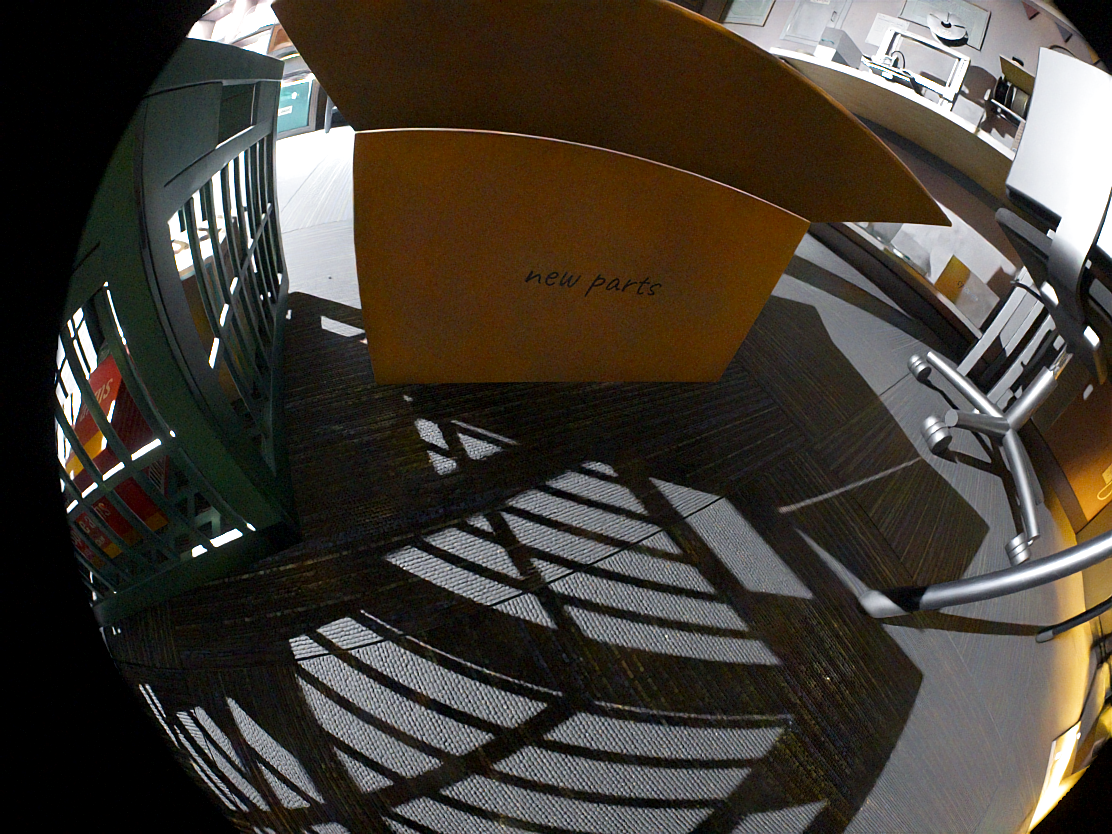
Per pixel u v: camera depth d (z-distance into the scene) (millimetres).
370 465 205
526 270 227
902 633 232
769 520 285
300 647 109
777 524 284
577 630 185
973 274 828
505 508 224
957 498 420
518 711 140
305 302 275
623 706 159
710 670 186
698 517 267
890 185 138
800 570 258
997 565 342
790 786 128
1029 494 366
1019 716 138
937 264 1243
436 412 254
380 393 245
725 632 207
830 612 236
